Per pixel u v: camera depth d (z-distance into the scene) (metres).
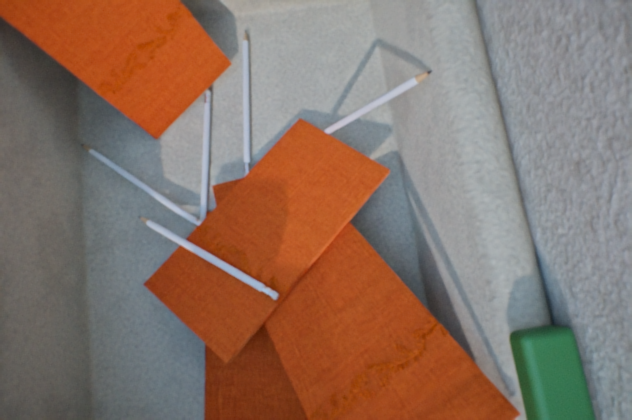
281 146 0.502
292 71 0.539
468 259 0.337
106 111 0.528
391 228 0.503
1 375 0.342
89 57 0.430
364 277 0.403
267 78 0.537
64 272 0.449
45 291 0.413
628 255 0.226
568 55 0.250
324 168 0.480
